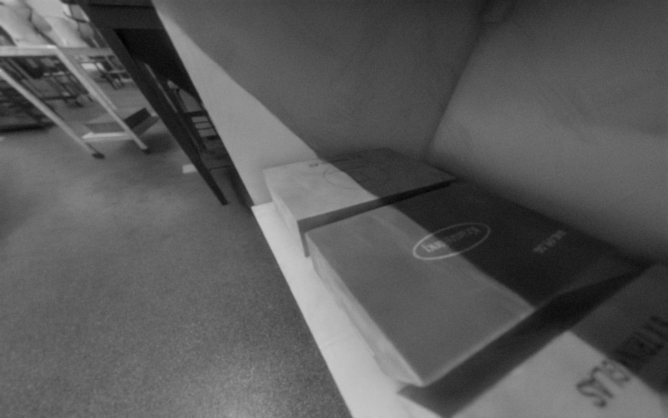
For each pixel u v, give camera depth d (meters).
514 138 0.379
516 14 0.310
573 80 0.291
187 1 0.203
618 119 0.273
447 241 0.214
